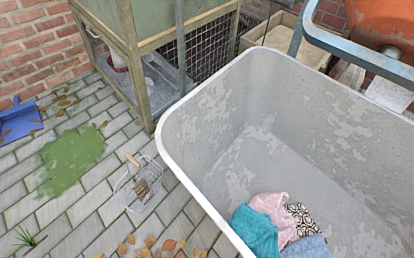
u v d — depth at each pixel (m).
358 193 0.673
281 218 0.542
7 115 1.241
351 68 1.388
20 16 1.180
